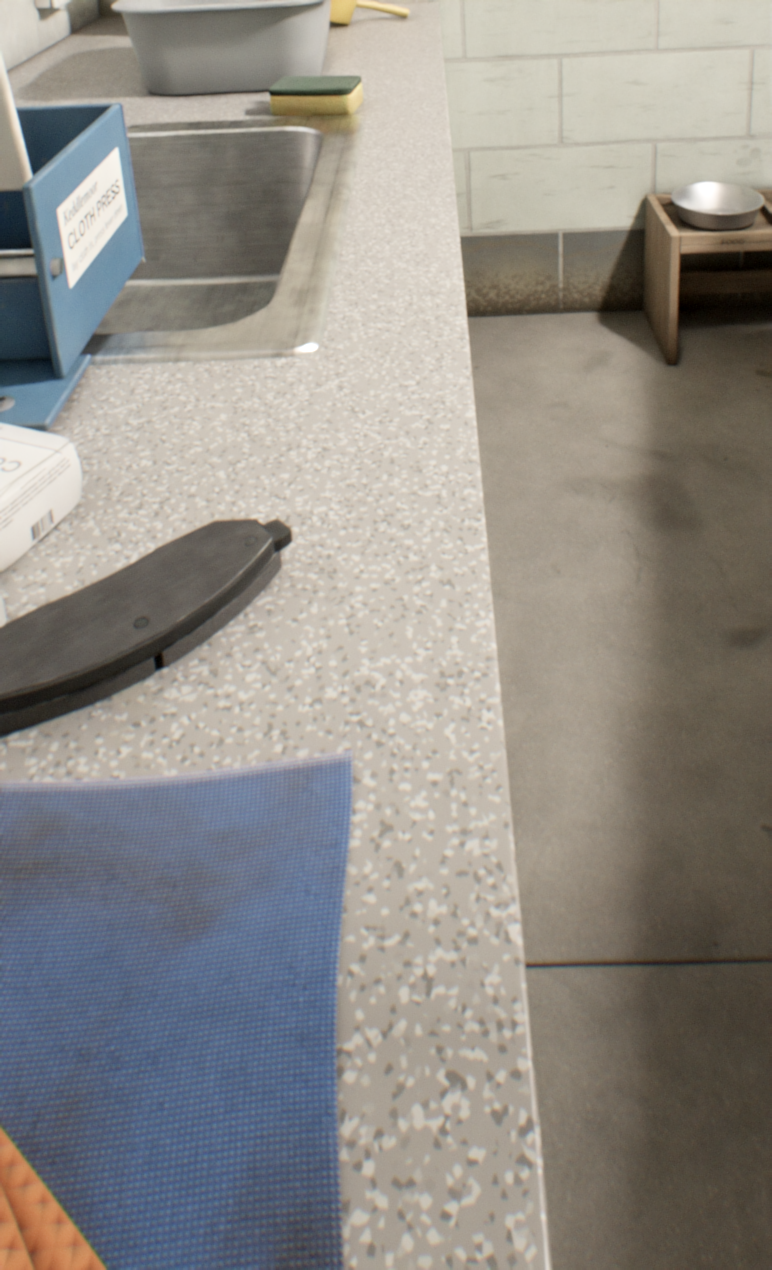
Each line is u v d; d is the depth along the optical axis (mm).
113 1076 260
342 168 945
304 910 297
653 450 2027
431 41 1509
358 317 662
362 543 451
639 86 2431
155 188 1112
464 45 2409
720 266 2567
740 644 1543
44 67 1465
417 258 748
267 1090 255
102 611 396
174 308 1073
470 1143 244
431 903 299
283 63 1242
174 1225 231
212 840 319
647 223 2489
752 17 2380
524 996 274
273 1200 234
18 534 450
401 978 280
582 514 1850
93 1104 254
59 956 289
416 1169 240
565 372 2331
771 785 1317
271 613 413
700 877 1208
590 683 1487
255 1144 244
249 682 380
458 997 274
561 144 2479
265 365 608
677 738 1391
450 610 410
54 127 716
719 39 2396
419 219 823
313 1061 260
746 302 2596
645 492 1902
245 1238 228
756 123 2456
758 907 1171
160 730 361
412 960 284
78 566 446
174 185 1111
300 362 609
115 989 280
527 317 2600
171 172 1107
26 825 327
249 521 443
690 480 1930
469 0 2375
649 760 1361
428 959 284
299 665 387
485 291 2594
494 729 355
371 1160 242
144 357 618
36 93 1312
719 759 1357
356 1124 248
